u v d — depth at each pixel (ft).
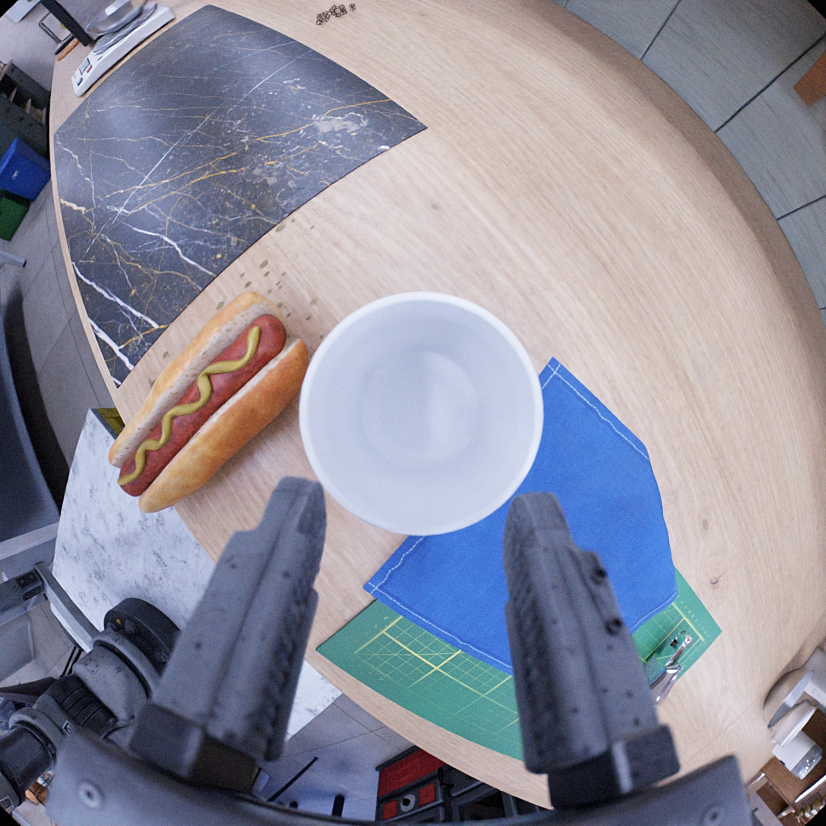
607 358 0.655
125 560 1.251
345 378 0.503
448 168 0.646
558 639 0.171
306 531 0.266
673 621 0.662
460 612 0.659
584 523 0.651
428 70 0.636
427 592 0.659
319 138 0.641
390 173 0.648
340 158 0.643
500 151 0.643
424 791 2.713
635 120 0.631
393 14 0.625
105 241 0.653
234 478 0.670
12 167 2.344
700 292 0.646
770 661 0.677
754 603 0.668
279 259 0.656
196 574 1.245
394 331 0.489
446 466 0.599
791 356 0.644
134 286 0.656
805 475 0.654
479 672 0.669
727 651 0.675
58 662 3.900
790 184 0.472
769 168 0.513
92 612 1.270
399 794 2.943
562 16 0.614
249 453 0.668
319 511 0.306
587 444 0.649
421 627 0.661
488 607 0.658
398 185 0.649
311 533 0.280
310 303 0.658
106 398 3.659
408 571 0.658
